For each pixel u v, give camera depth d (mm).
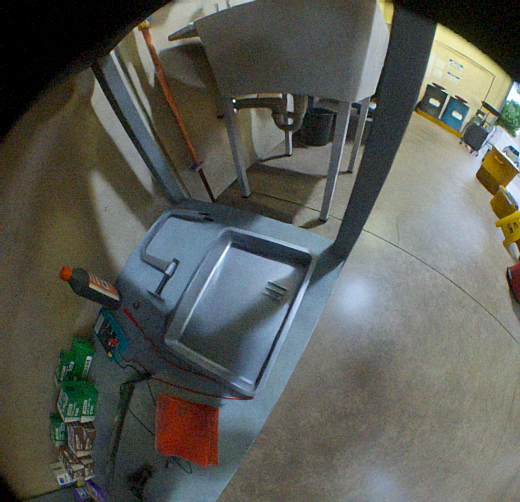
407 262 673
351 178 837
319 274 434
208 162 635
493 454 323
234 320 408
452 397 496
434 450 437
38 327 226
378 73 216
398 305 624
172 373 383
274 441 516
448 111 1242
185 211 504
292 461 491
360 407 533
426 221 741
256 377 372
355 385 556
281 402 555
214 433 335
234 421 349
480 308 589
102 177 279
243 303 418
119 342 376
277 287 425
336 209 764
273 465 488
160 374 383
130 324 424
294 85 239
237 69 200
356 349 590
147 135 273
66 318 340
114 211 389
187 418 340
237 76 226
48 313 262
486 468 303
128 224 469
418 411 503
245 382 364
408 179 852
